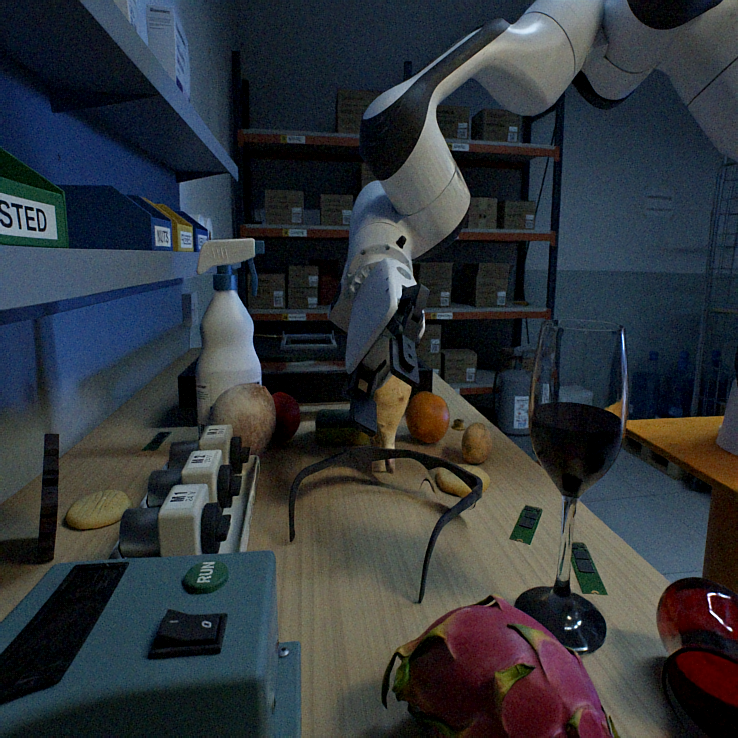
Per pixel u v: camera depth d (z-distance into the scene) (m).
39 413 0.650
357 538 0.489
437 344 2.801
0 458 0.571
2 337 0.576
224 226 2.261
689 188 3.375
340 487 0.597
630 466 3.172
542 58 0.627
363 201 0.667
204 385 0.679
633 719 0.296
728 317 3.480
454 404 0.941
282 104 2.872
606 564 0.447
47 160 0.656
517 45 0.614
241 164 2.457
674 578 2.034
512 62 0.616
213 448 0.547
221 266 0.677
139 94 0.687
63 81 0.646
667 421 0.879
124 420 0.830
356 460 0.676
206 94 1.840
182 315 1.460
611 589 0.412
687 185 3.369
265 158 2.869
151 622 0.247
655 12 0.612
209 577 0.277
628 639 0.356
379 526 0.512
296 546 0.475
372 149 0.574
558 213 2.761
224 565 0.289
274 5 2.779
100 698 0.208
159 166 1.185
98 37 0.514
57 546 0.463
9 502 0.548
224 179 2.274
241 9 2.754
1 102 0.581
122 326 0.969
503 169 3.143
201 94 1.747
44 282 0.338
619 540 0.486
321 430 0.722
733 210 3.437
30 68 0.619
